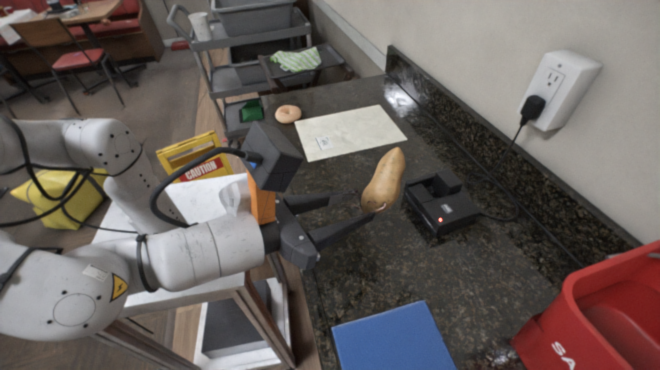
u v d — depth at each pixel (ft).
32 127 1.418
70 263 0.771
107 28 11.183
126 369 4.089
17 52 10.895
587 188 1.625
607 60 1.391
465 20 2.228
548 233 1.857
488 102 2.195
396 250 1.842
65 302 0.741
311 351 4.110
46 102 10.277
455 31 2.364
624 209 1.469
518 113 1.801
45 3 11.115
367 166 2.428
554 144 1.756
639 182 1.380
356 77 5.042
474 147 2.370
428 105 2.894
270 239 1.146
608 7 1.338
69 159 1.607
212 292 1.999
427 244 1.860
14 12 9.865
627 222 1.470
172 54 12.952
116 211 2.574
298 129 2.880
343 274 1.747
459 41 2.346
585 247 1.648
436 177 2.040
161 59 12.594
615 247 1.491
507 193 2.110
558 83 1.512
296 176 2.392
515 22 1.818
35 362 4.225
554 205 1.778
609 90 1.412
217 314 3.752
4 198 6.801
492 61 2.067
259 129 0.940
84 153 1.570
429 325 1.507
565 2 1.511
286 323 3.970
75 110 9.317
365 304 1.611
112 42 11.480
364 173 2.369
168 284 0.939
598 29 1.397
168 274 0.926
